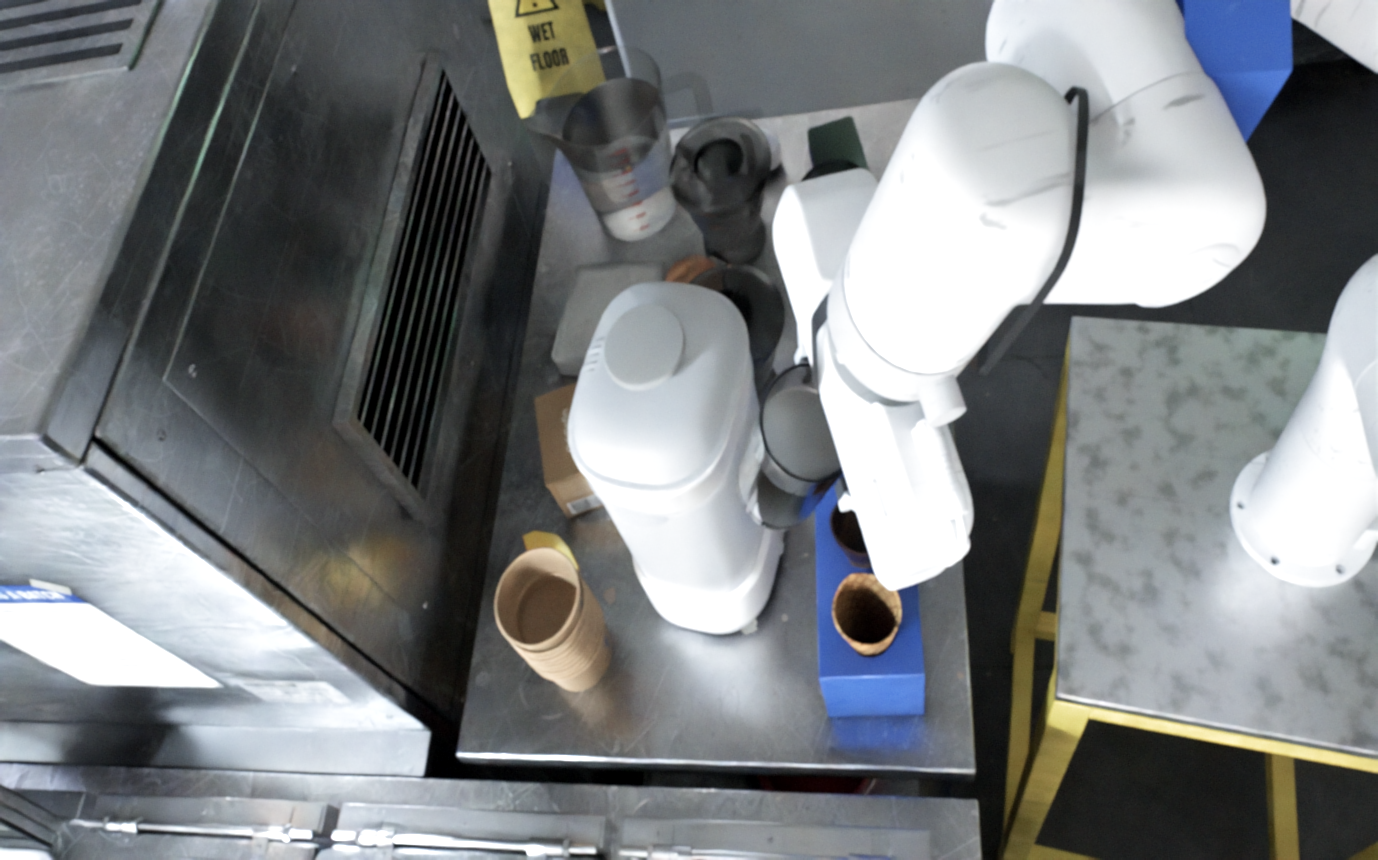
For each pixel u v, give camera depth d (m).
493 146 1.266
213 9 0.747
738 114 2.368
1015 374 2.081
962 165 0.350
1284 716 0.863
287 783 1.058
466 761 1.041
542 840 0.932
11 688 1.064
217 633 0.853
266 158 0.804
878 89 2.278
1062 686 0.916
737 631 1.019
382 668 0.969
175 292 0.700
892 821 0.903
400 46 1.032
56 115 0.725
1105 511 0.981
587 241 1.309
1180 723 0.892
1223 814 1.634
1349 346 0.720
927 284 0.384
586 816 0.945
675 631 1.034
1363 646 0.874
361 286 0.941
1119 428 1.016
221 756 1.098
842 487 0.579
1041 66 0.395
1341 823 1.590
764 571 0.973
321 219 0.879
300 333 0.842
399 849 0.967
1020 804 1.254
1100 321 1.076
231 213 0.759
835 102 2.319
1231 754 1.670
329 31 0.901
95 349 0.625
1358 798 1.600
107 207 0.662
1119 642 0.922
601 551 1.097
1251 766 1.655
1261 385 1.002
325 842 1.019
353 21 0.942
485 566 1.205
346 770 1.056
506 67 2.700
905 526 0.479
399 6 1.033
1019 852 1.467
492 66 1.277
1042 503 1.352
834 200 0.516
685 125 2.410
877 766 0.928
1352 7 0.410
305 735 1.086
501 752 1.019
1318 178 2.124
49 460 0.604
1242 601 0.914
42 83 0.745
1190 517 0.959
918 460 0.477
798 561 1.038
